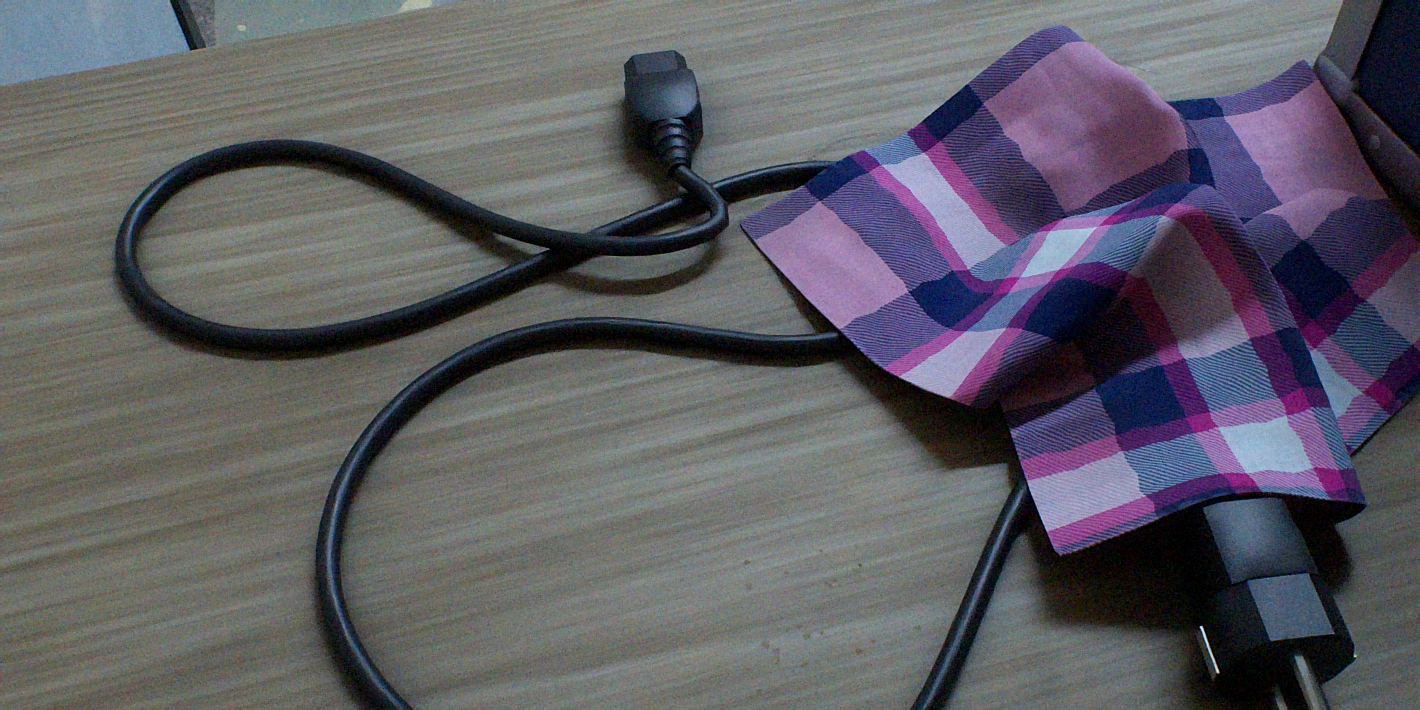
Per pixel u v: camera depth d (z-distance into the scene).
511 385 0.421
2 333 0.439
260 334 0.428
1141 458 0.376
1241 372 0.389
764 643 0.360
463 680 0.354
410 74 0.529
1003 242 0.458
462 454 0.404
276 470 0.400
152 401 0.419
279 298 0.448
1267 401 0.381
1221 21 0.546
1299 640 0.323
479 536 0.384
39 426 0.412
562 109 0.513
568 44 0.540
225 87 0.525
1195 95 0.514
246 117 0.512
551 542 0.382
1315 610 0.328
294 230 0.470
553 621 0.365
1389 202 0.468
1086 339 0.417
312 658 0.359
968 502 0.390
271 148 0.491
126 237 0.459
